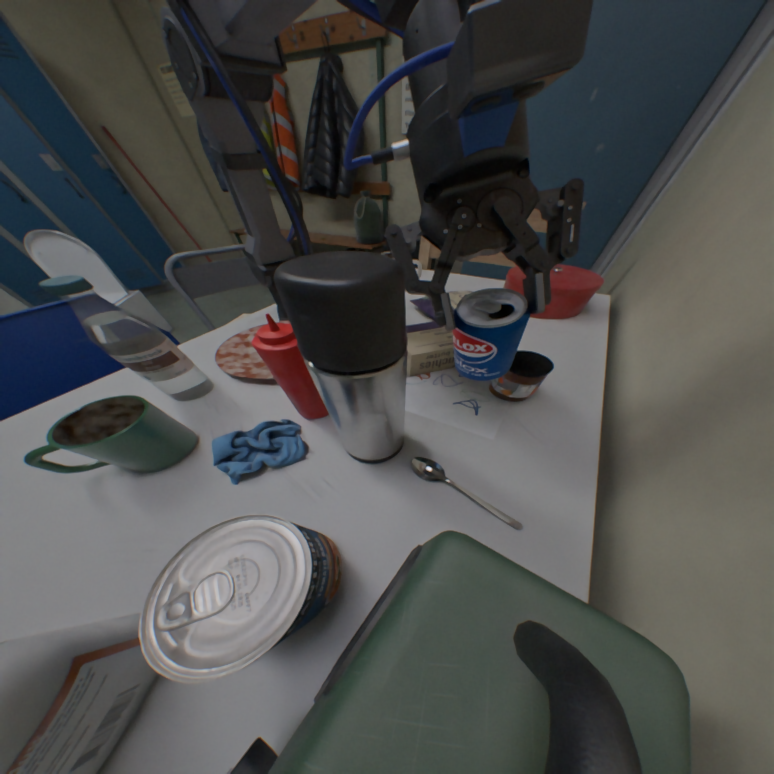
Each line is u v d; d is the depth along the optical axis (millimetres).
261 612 137
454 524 262
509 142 149
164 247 2305
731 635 135
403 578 140
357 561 238
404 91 1529
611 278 866
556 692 70
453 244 187
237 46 239
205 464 315
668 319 367
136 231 2113
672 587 174
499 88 102
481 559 124
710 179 493
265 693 180
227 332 556
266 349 248
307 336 144
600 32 1014
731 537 157
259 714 173
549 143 1297
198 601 140
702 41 937
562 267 620
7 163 1533
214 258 3042
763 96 461
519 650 97
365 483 295
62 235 1345
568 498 281
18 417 376
